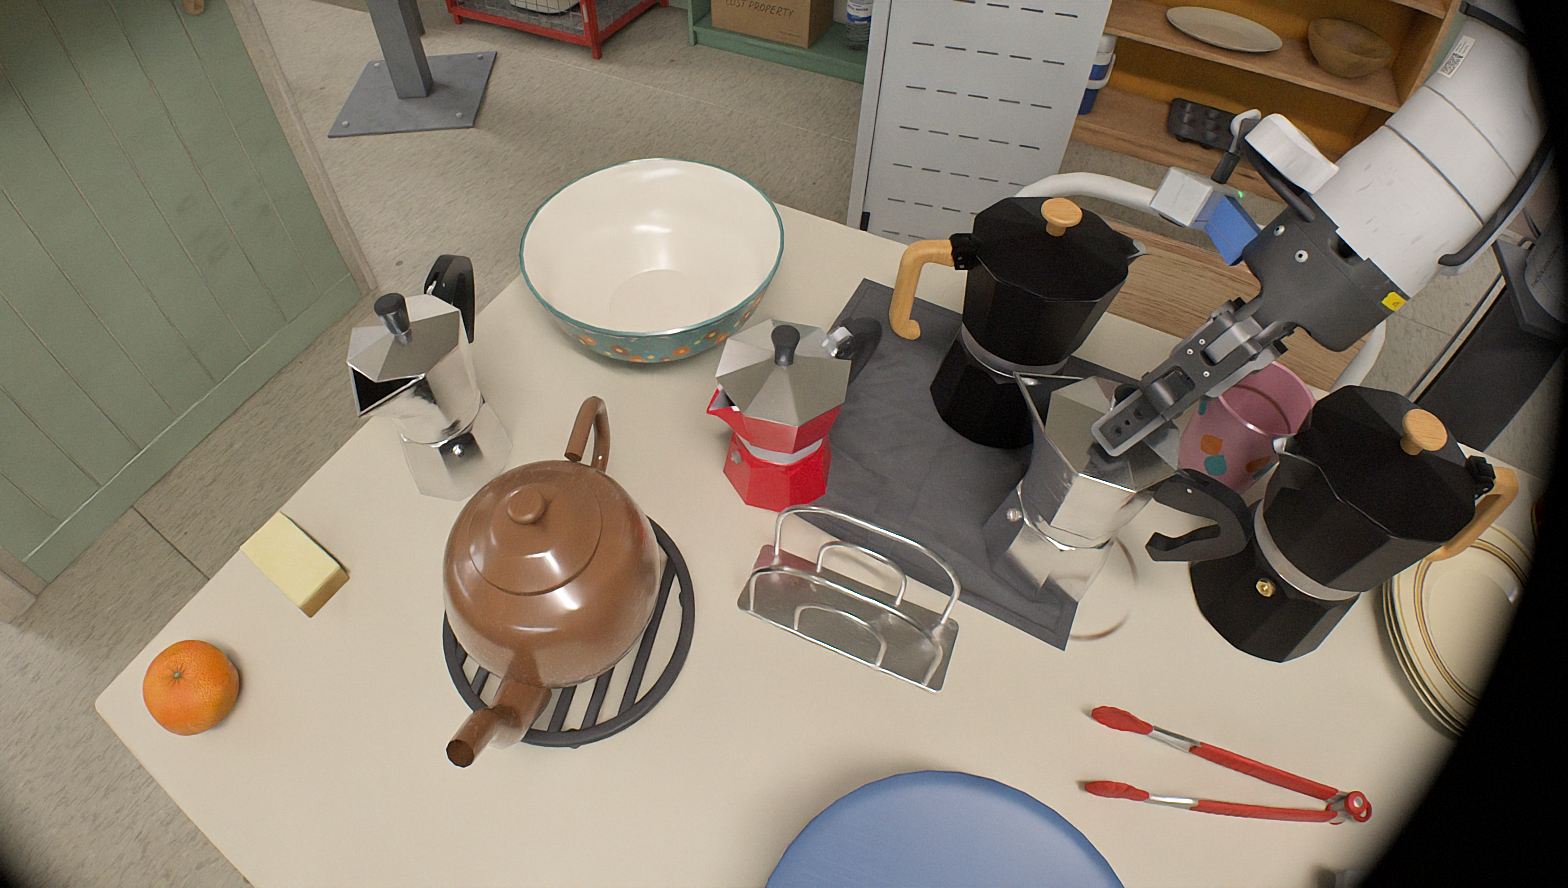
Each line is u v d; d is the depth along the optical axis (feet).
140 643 4.194
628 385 2.270
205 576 4.501
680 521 1.954
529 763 1.574
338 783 1.551
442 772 1.565
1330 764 1.419
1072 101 4.610
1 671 4.044
